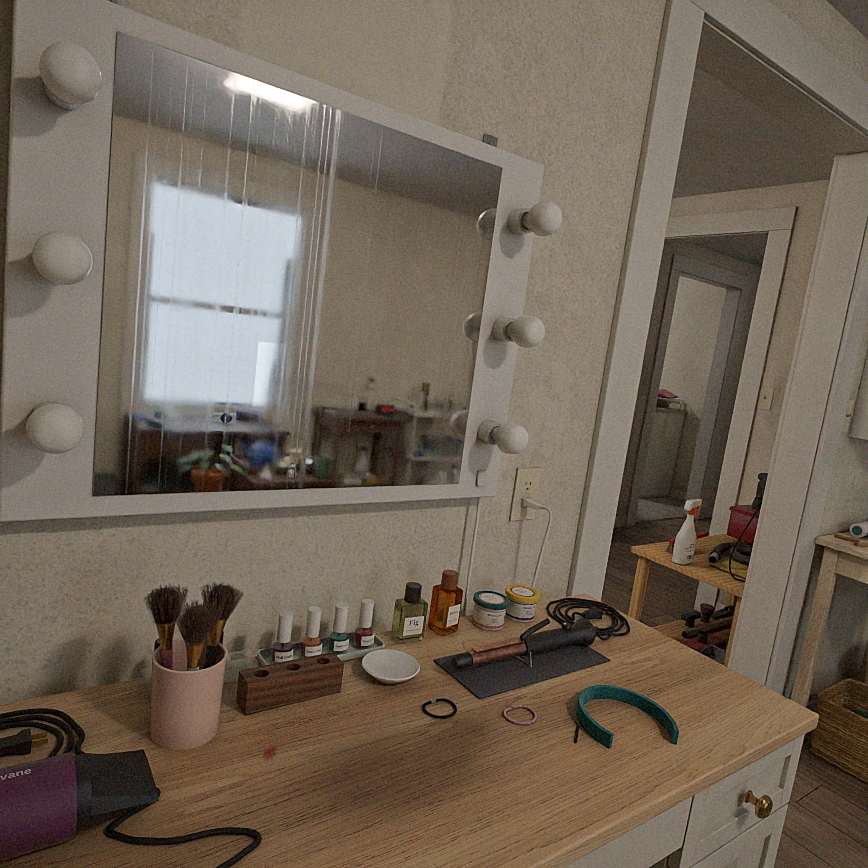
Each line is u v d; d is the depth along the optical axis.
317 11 0.904
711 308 6.203
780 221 3.147
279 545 1.031
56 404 0.711
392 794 0.719
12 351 0.737
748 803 0.971
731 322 5.434
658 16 1.292
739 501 3.304
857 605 2.565
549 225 1.047
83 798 0.588
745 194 3.313
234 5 0.841
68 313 0.762
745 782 0.950
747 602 2.253
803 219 3.076
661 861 0.880
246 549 1.000
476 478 1.189
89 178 0.748
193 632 0.715
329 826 0.662
